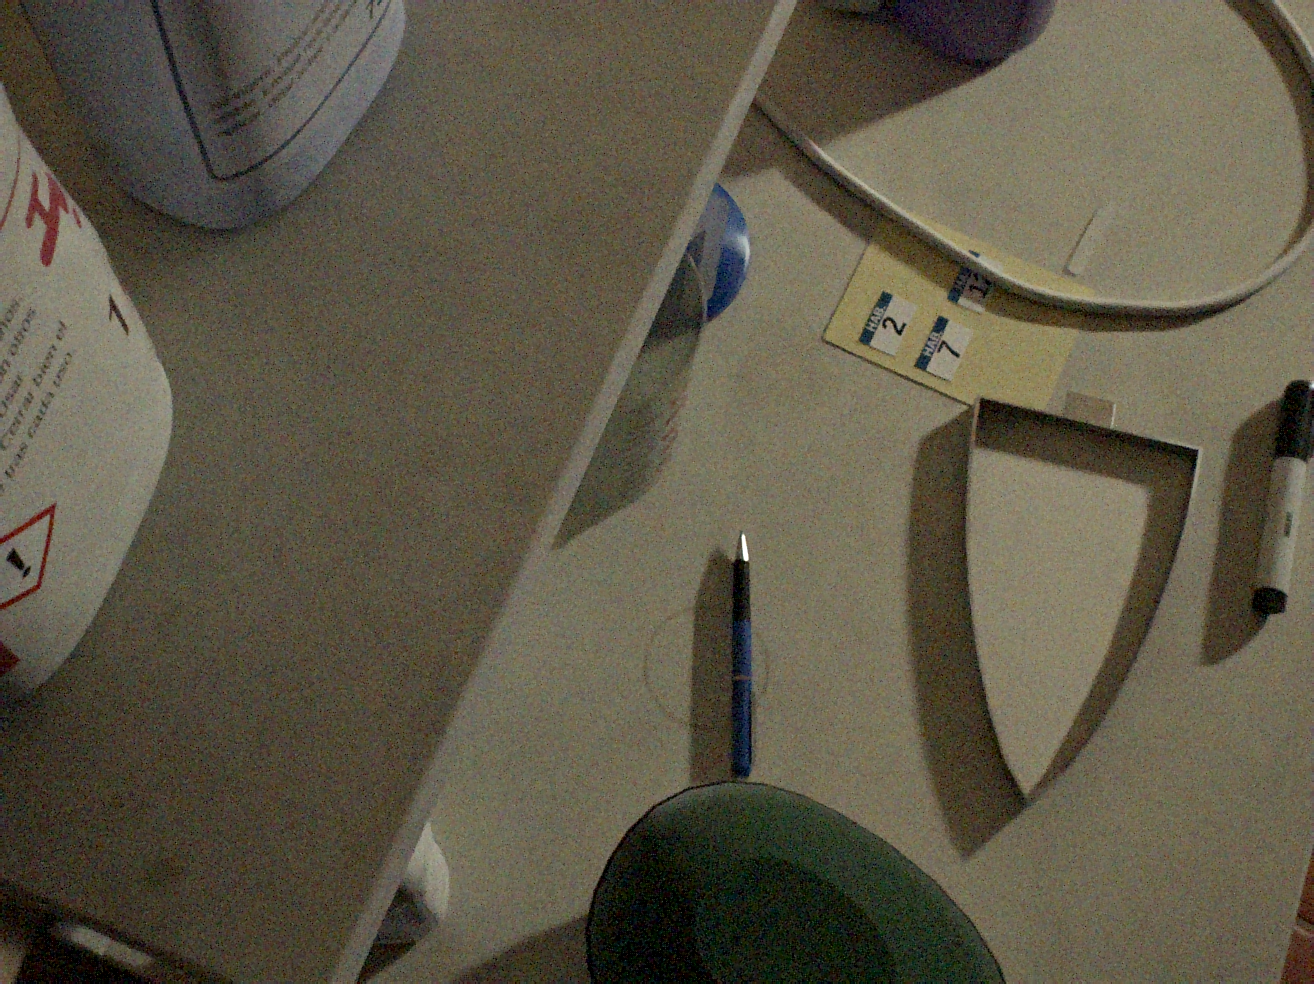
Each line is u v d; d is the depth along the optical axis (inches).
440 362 14.98
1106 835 33.37
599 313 15.21
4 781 13.46
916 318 37.64
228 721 13.69
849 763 33.79
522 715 33.99
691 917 29.10
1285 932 32.74
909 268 38.12
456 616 14.08
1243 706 34.45
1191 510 35.51
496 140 15.88
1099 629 34.93
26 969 30.60
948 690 34.42
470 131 15.91
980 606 35.05
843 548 35.54
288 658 13.91
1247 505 36.16
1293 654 34.91
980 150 39.41
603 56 16.27
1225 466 36.49
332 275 15.28
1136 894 32.95
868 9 40.30
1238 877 33.13
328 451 14.62
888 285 37.94
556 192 15.68
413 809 13.48
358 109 15.57
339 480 14.52
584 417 14.81
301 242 15.40
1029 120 39.77
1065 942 32.56
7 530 11.77
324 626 14.02
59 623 13.21
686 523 35.66
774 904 29.19
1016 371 37.20
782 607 35.00
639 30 16.40
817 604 35.05
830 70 40.16
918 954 29.10
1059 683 34.46
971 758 33.89
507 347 15.05
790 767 33.73
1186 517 35.45
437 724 13.73
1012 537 35.66
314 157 15.24
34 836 13.30
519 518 14.43
